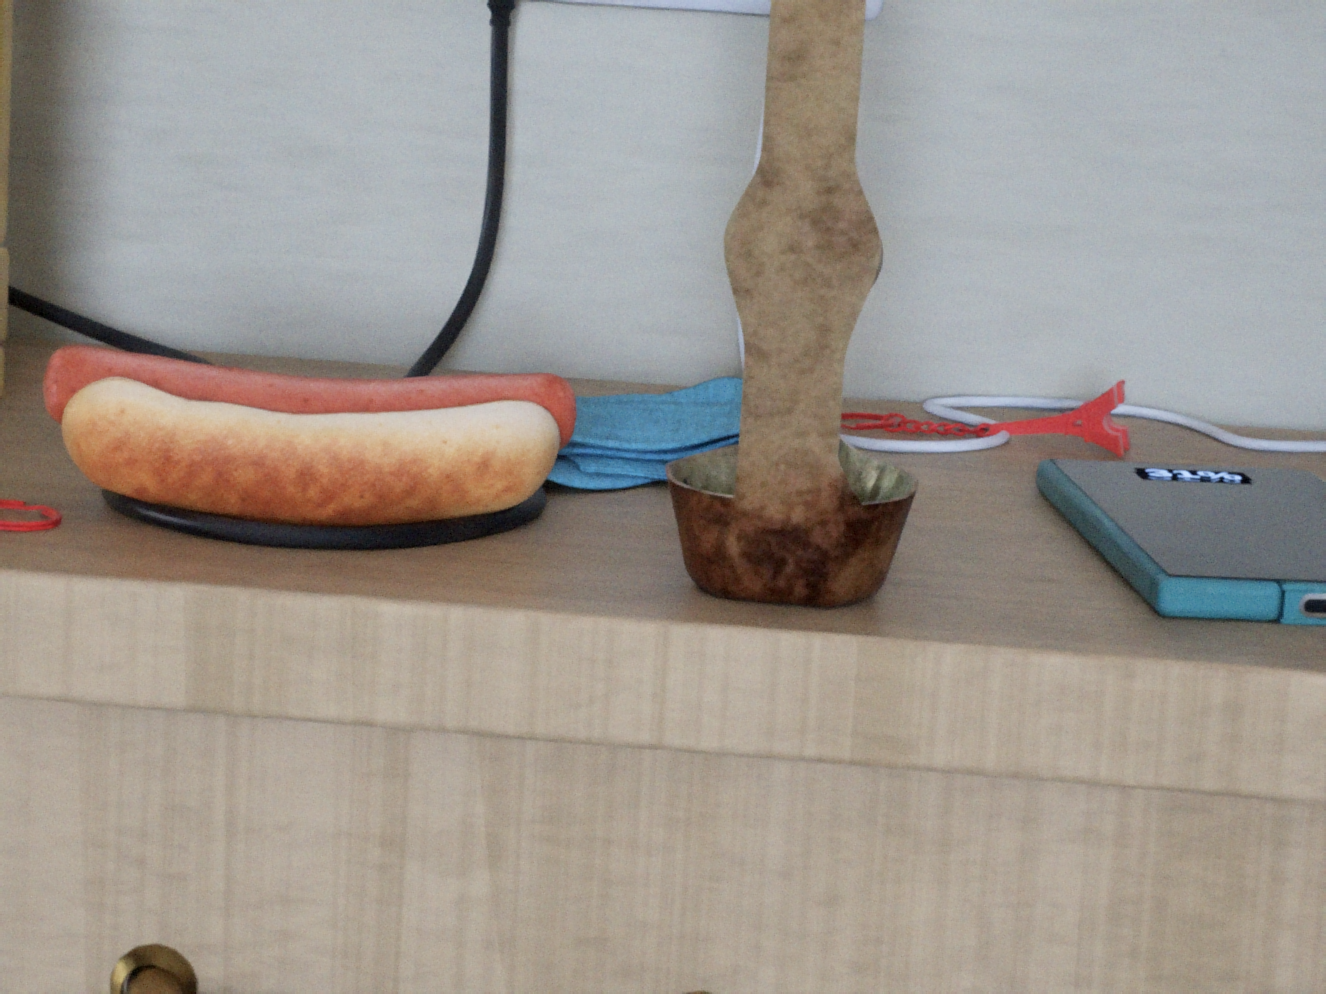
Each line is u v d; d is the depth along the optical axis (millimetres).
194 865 842
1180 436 1098
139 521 878
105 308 1164
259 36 1145
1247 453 1074
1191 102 1121
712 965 834
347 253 1154
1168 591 833
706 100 1135
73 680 817
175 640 813
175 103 1151
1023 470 1022
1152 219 1128
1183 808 818
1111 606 845
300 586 815
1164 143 1124
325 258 1155
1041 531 933
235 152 1152
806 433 813
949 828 824
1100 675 794
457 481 872
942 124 1129
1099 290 1133
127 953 846
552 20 1135
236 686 813
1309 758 793
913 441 1040
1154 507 921
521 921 837
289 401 877
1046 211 1131
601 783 830
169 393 872
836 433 813
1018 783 820
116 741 839
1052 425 1064
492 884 836
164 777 839
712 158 1138
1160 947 823
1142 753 796
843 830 826
